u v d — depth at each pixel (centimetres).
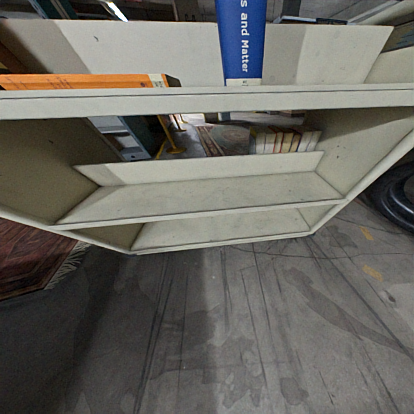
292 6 328.6
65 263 72.0
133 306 56.9
